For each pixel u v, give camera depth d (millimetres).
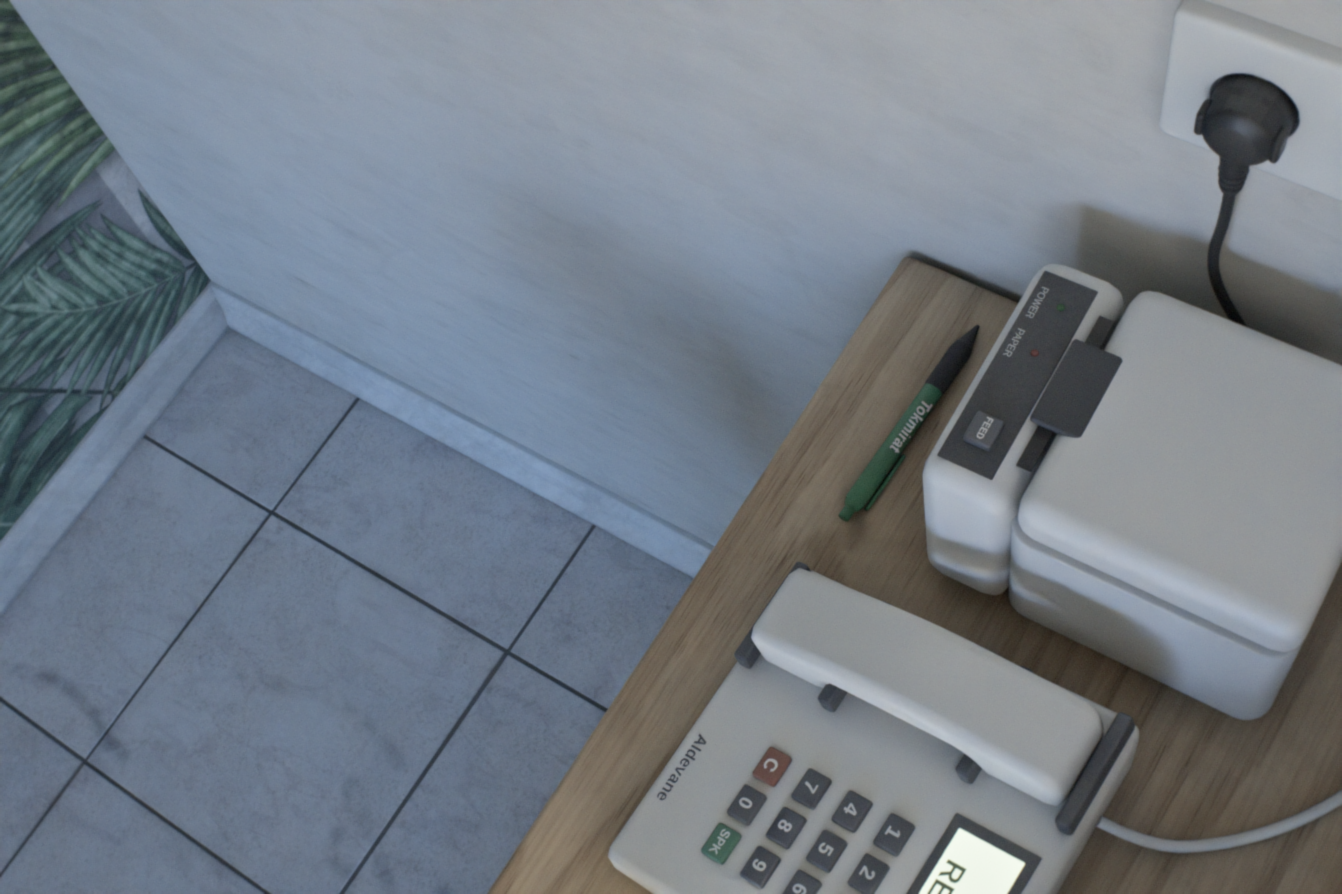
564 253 1253
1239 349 746
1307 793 772
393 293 1570
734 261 1100
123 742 1716
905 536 869
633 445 1538
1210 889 759
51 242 1678
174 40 1348
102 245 1743
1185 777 786
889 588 857
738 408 1313
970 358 913
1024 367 768
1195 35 664
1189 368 746
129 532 1837
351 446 1842
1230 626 704
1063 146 793
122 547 1829
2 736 1742
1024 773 716
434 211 1334
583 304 1317
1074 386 751
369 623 1734
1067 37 726
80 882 1649
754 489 897
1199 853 768
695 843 782
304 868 1619
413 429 1839
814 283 1061
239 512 1825
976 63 779
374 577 1759
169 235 1827
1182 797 781
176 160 1614
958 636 756
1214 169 743
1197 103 697
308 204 1497
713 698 824
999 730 726
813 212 986
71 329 1757
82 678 1760
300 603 1759
